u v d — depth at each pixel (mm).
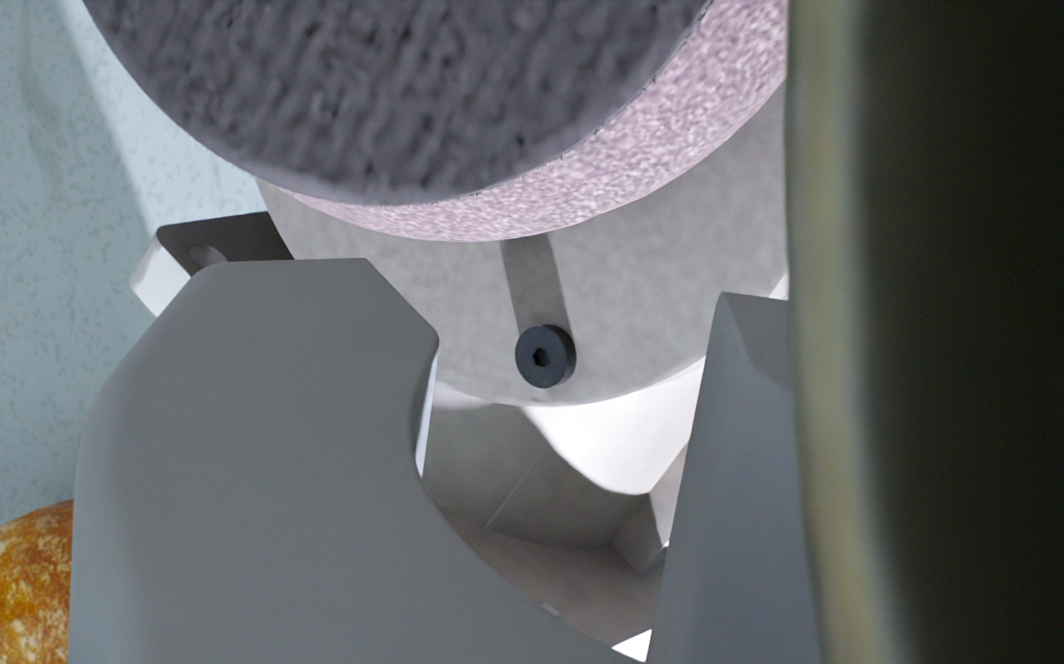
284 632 149
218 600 151
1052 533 108
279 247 432
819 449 99
